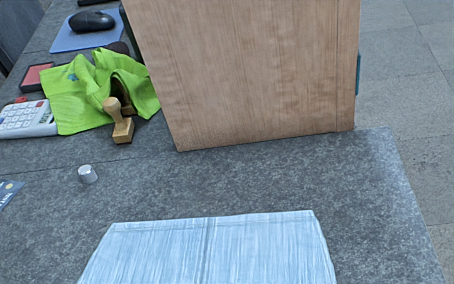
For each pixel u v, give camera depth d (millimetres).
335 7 519
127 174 664
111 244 576
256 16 522
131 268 546
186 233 572
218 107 622
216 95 605
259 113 634
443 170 1639
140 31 527
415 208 558
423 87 1974
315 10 520
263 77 588
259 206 592
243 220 575
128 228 590
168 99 606
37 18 1317
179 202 614
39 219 625
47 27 1028
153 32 529
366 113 1904
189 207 606
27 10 1271
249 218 575
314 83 600
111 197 636
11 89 866
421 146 1734
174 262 544
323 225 558
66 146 727
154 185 642
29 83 843
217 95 606
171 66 566
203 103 615
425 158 1690
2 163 718
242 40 544
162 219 597
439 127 1793
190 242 562
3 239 608
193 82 587
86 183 662
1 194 668
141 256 557
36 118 757
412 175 1642
